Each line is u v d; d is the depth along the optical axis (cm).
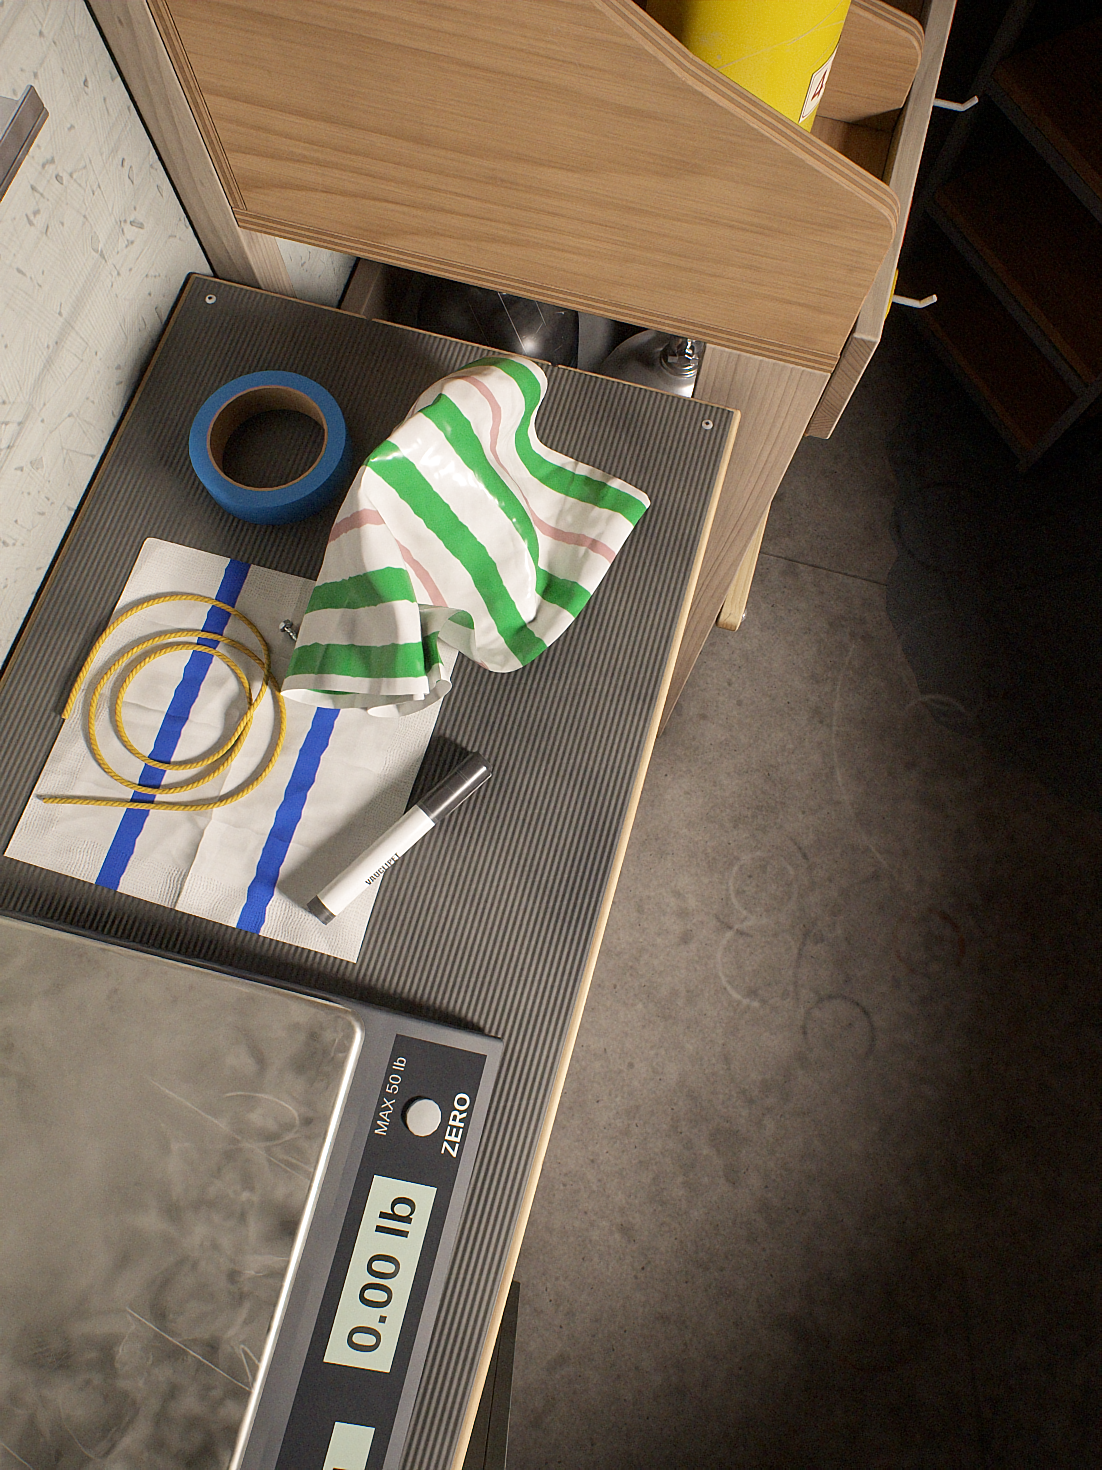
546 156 51.3
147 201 60.3
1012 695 156.8
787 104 51.2
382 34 47.1
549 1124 51.6
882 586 162.3
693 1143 137.9
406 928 54.1
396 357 64.5
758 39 47.1
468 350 64.7
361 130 53.1
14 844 55.1
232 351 64.5
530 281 60.9
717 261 54.9
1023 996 143.9
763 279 55.2
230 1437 42.9
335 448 59.8
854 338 57.6
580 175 51.8
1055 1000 143.8
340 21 47.0
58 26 49.3
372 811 55.8
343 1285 46.4
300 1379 45.1
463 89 48.8
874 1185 136.6
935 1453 127.6
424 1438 47.3
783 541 164.5
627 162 50.2
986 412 167.9
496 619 58.6
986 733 155.0
